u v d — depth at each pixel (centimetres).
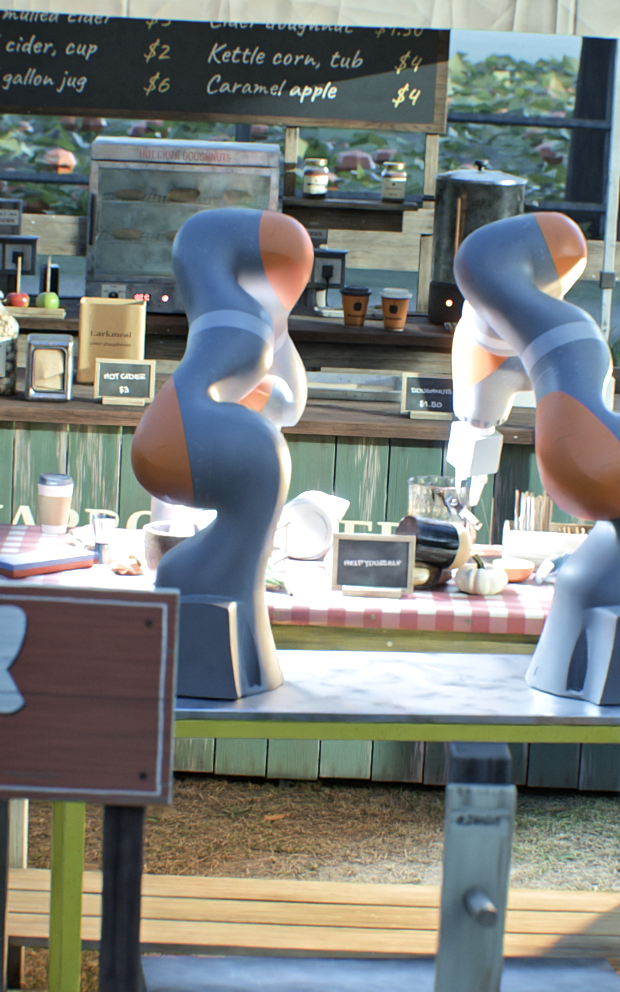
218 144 909.2
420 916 526.4
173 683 307.1
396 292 881.5
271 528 446.7
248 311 457.6
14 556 497.9
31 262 936.2
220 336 453.9
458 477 525.8
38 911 517.8
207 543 445.2
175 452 441.3
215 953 505.7
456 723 441.3
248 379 456.2
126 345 712.5
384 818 670.3
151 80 921.6
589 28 636.4
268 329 459.2
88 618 305.5
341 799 687.8
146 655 306.4
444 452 679.6
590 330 462.9
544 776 694.7
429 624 485.5
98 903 524.3
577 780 695.1
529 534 517.4
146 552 490.7
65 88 921.3
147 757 308.5
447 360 882.0
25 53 918.9
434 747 692.6
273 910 525.8
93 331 711.7
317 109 924.6
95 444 677.2
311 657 473.0
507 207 895.9
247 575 446.0
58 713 307.3
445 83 924.2
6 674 306.4
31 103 921.9
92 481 678.8
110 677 306.8
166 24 918.4
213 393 450.5
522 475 681.1
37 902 522.9
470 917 300.1
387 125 926.2
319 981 468.3
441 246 901.3
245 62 921.3
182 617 440.0
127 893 313.1
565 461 448.2
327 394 705.5
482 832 298.4
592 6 635.5
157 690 307.1
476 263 469.1
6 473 677.9
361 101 924.5
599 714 444.6
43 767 308.4
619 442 449.1
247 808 672.4
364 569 492.6
